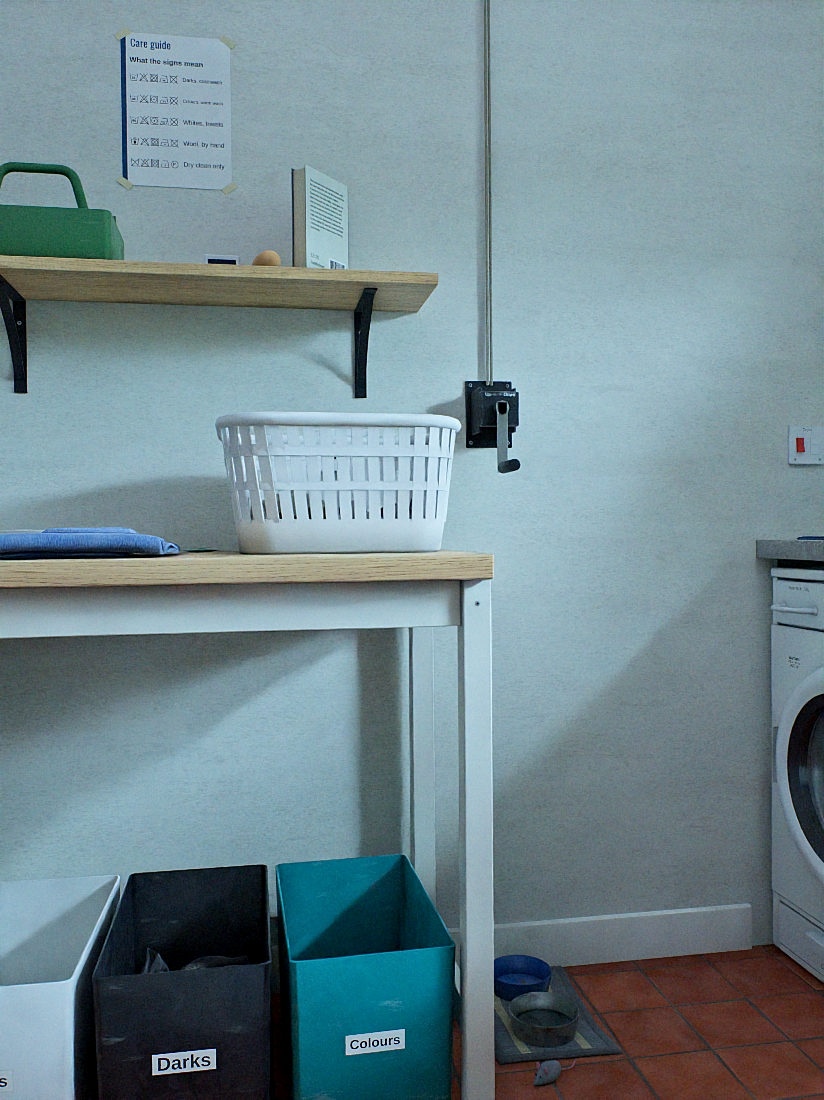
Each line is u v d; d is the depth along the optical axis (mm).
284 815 1891
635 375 2004
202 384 1848
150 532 1836
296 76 1869
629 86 1990
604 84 1980
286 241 1871
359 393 1897
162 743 1847
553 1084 1566
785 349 2063
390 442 1453
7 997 1300
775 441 2063
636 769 2020
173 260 1834
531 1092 1540
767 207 2050
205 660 1858
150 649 1839
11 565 1254
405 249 1913
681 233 2016
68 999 1315
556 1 1959
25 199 1785
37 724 1805
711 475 2038
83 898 1714
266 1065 1371
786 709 1900
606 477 1996
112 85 1809
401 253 1912
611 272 1990
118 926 1556
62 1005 1312
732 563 2050
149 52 1818
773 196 2052
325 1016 1379
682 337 2021
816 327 2075
